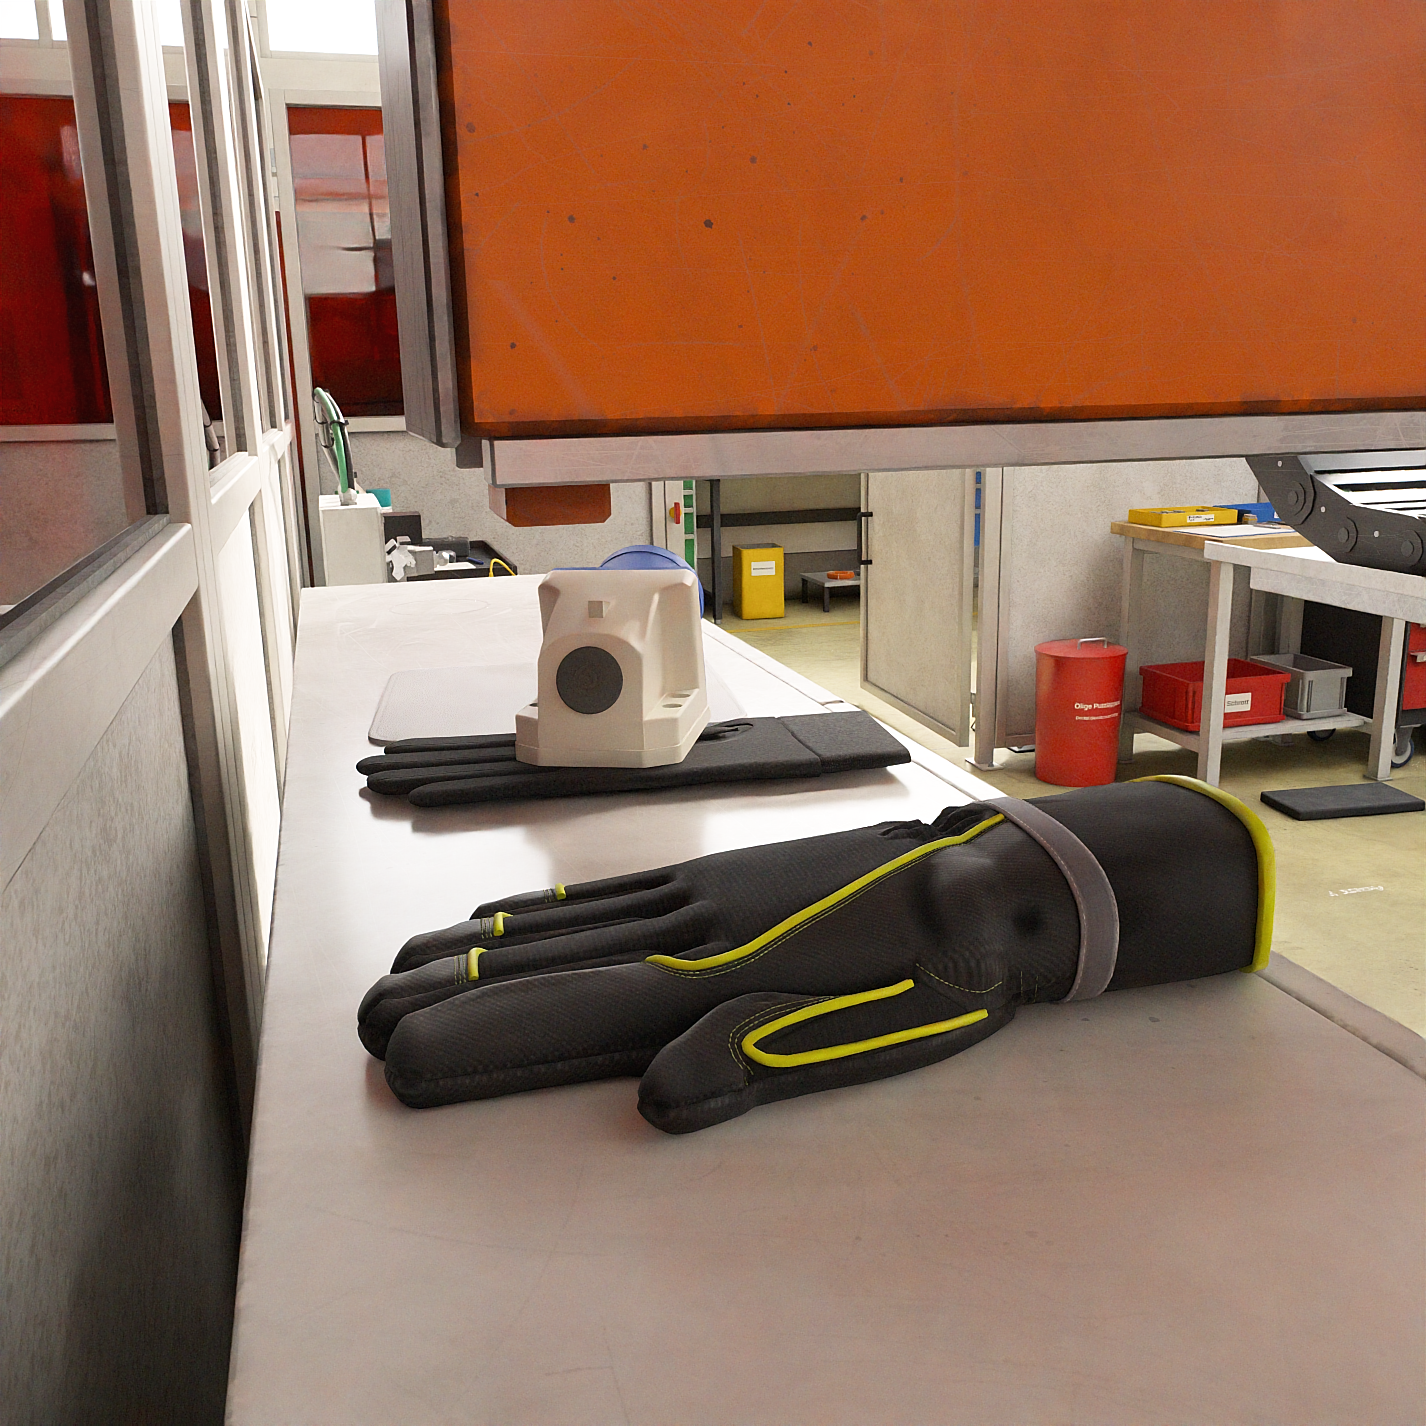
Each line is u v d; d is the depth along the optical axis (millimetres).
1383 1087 336
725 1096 319
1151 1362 244
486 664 881
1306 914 3436
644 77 428
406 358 540
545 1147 318
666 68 429
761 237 450
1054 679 4495
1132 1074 345
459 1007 342
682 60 430
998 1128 321
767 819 554
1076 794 429
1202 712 4333
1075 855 375
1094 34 467
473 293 428
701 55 431
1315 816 4153
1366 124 504
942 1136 319
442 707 752
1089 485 4707
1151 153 482
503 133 420
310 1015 388
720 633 990
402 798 593
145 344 746
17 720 326
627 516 4269
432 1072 331
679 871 419
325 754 669
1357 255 515
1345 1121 321
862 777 610
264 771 1492
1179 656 4970
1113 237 485
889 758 605
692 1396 238
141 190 734
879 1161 309
